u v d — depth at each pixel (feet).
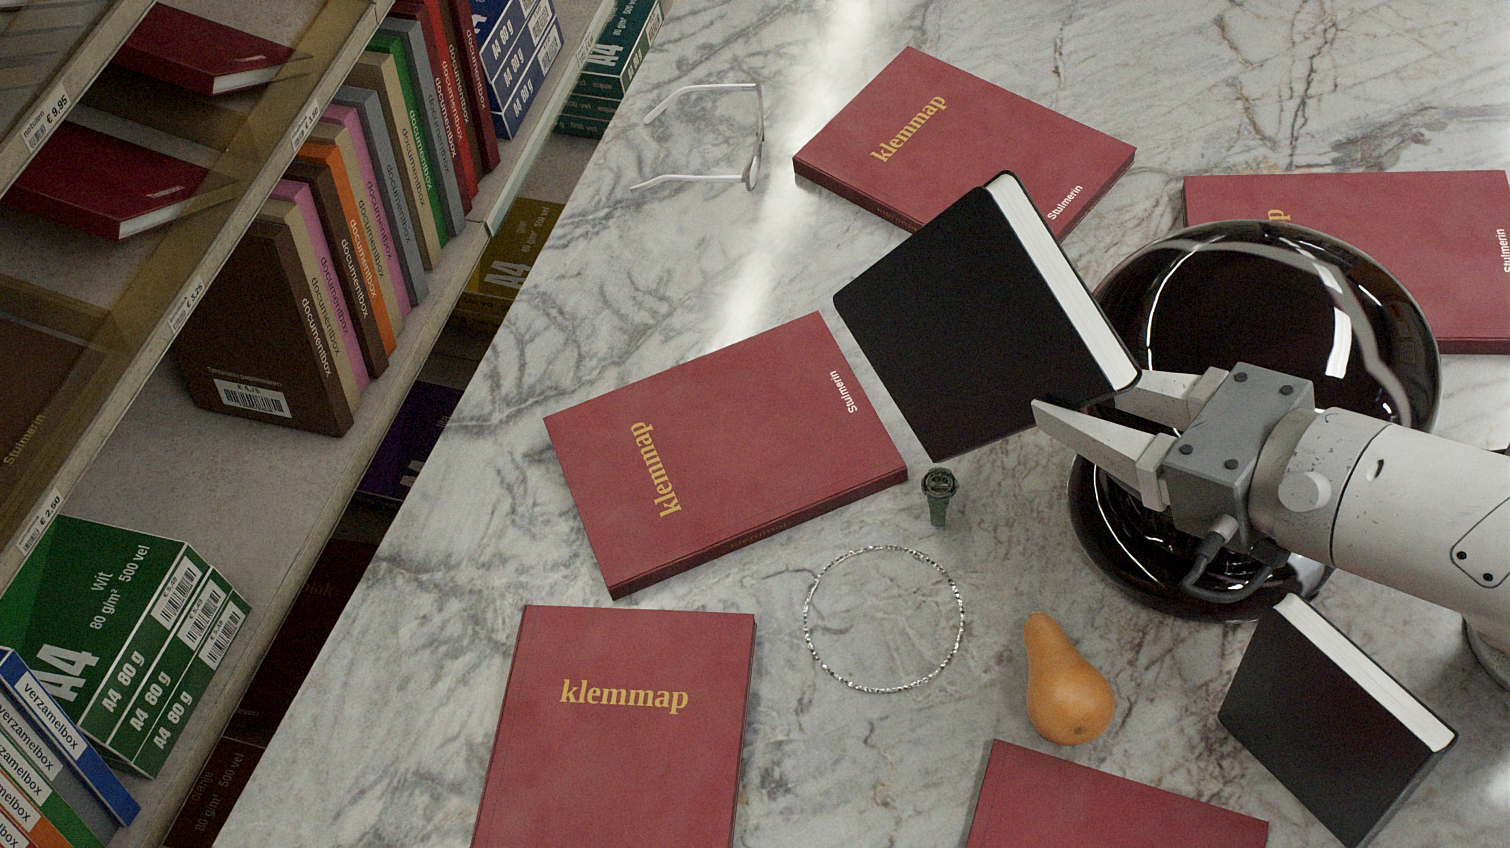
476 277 7.106
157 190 4.325
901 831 3.535
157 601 4.656
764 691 3.790
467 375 7.198
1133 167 4.693
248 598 5.205
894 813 3.562
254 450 5.593
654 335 4.544
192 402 5.773
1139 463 2.300
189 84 4.343
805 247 4.678
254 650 5.114
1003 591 3.872
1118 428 2.389
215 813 5.453
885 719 3.704
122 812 4.694
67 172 4.238
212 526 5.410
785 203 4.802
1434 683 3.589
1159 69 4.933
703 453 4.168
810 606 3.917
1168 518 3.585
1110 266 4.469
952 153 4.735
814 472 4.082
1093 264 4.482
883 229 4.679
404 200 5.625
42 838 4.374
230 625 5.066
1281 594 3.638
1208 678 3.664
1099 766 3.568
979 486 4.070
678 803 3.571
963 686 3.730
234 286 5.124
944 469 3.934
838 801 3.597
